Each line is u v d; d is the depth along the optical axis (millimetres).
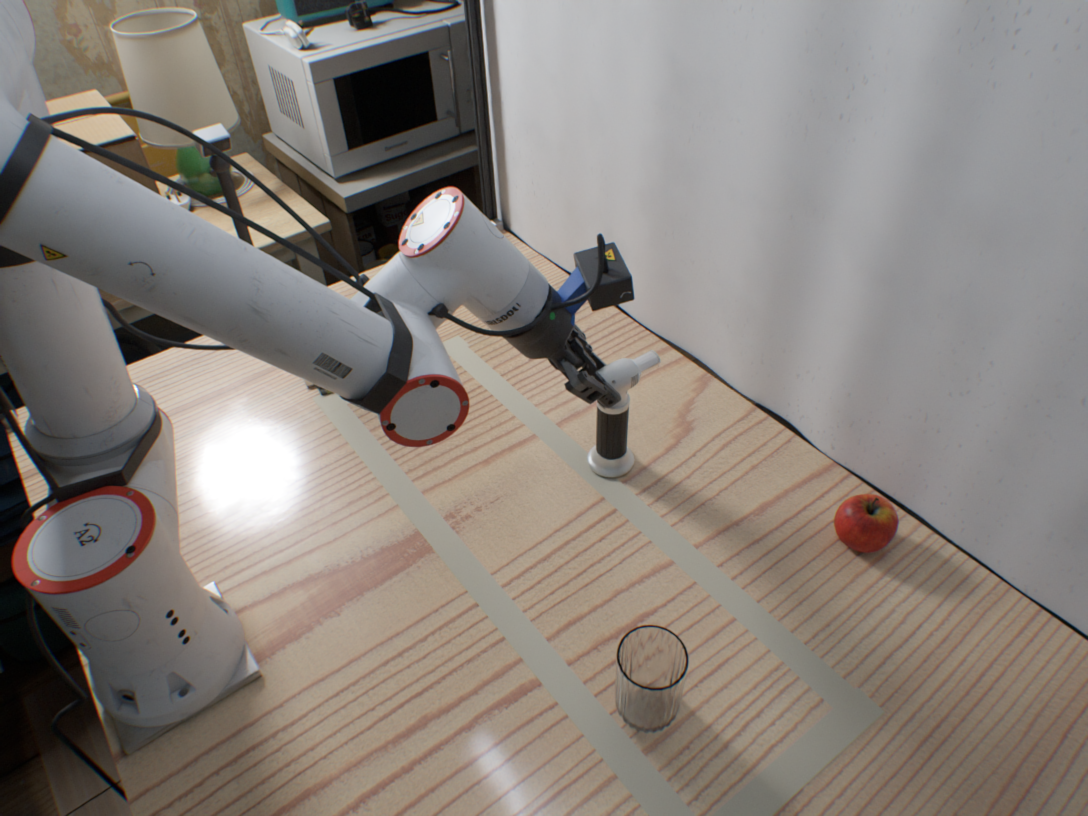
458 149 1809
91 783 1471
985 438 818
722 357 1119
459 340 1223
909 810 700
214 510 984
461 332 1239
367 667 820
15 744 1533
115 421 733
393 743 760
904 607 852
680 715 772
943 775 721
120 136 1291
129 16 1464
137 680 734
